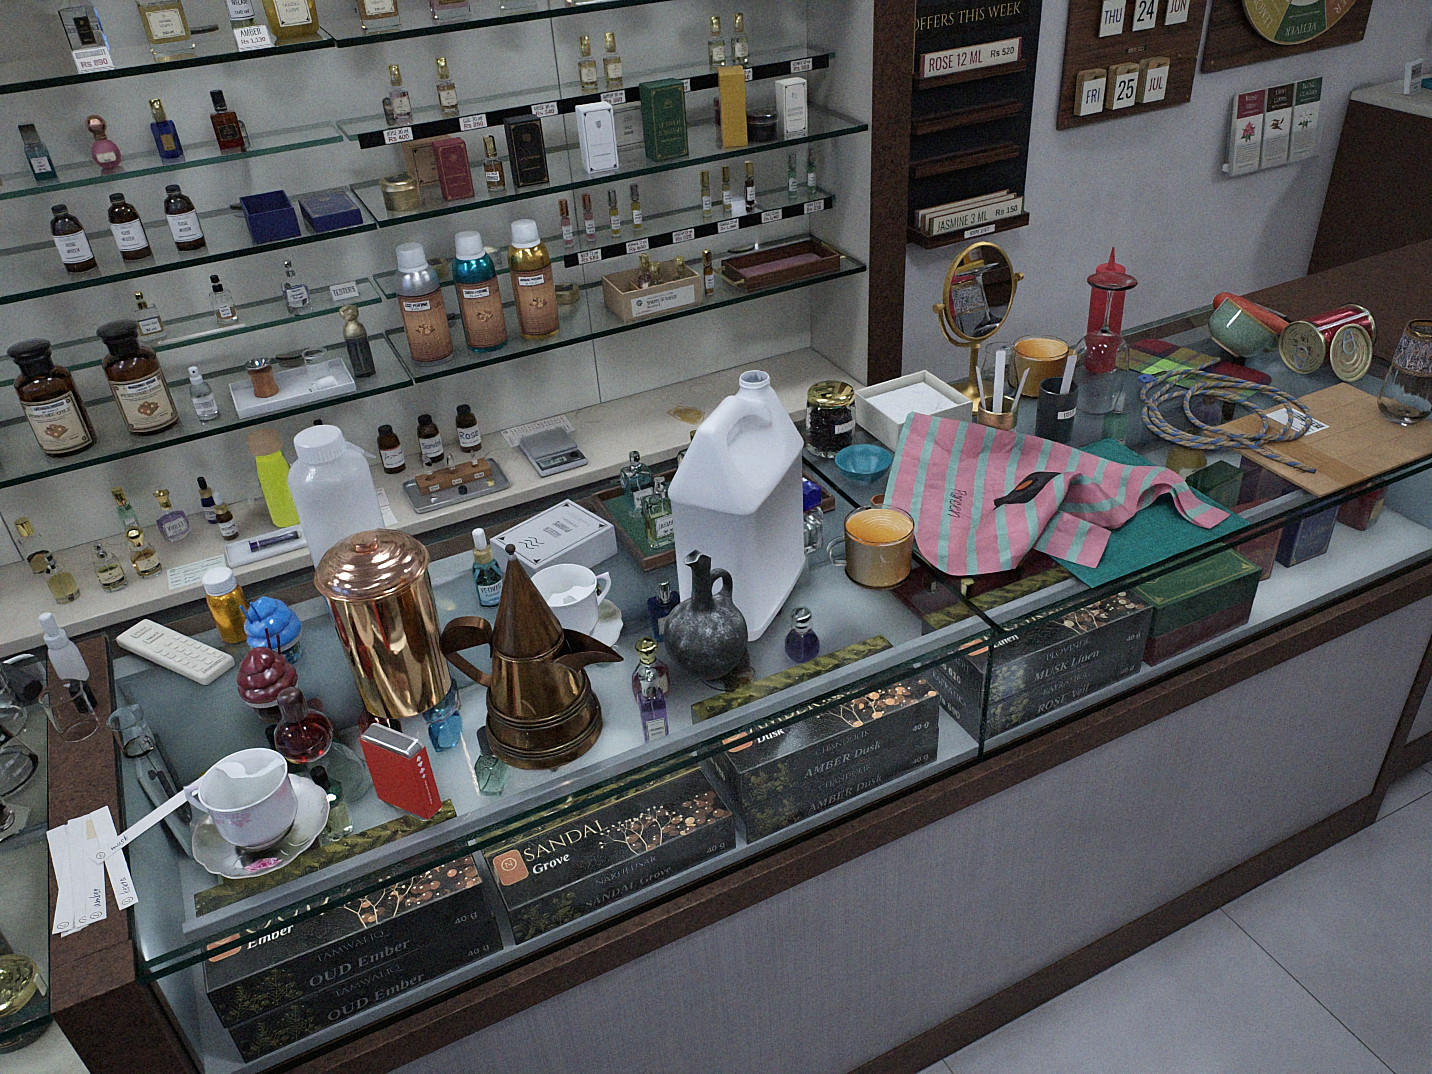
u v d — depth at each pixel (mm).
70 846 1154
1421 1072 1781
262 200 2000
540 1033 1338
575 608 1328
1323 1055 1812
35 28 1845
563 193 2381
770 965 1489
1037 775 1558
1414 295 2082
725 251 2623
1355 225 3419
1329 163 3417
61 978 1029
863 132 2370
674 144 2195
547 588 1389
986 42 2653
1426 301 2058
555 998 1319
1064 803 1629
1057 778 1586
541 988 1291
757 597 1329
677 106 2161
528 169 2095
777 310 2768
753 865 1386
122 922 1077
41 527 2232
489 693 1221
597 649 1196
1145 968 1955
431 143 2112
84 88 1914
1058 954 1857
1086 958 1901
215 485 2349
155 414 2007
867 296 2550
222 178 2076
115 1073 1067
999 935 1734
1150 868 1856
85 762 1257
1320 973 1930
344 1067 1206
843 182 2498
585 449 2496
